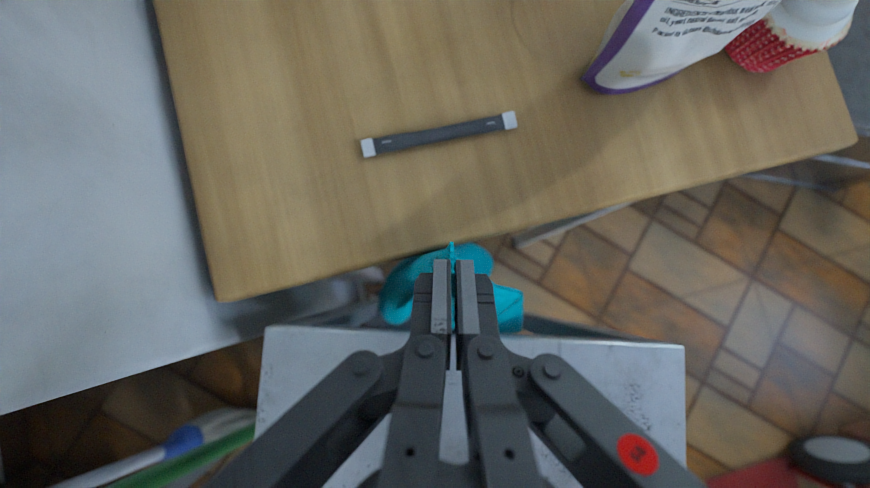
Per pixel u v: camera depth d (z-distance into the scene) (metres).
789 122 0.279
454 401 0.245
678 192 1.121
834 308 1.117
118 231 0.194
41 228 0.153
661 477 0.083
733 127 0.276
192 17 0.258
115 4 0.240
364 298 0.967
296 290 0.459
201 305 0.251
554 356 0.107
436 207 0.256
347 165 0.255
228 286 0.243
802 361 1.095
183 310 0.231
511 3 0.274
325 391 0.098
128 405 0.970
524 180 0.262
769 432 1.068
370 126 0.259
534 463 0.080
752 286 1.107
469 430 0.110
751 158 0.274
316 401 0.096
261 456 0.086
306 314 0.475
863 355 1.108
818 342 1.103
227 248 0.245
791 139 0.278
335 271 0.249
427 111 0.262
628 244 1.096
